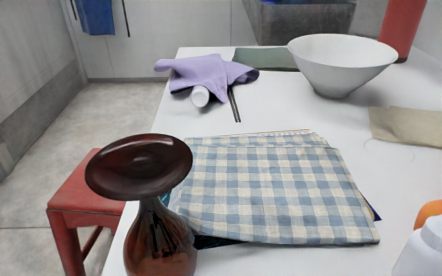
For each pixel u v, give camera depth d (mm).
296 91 596
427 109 532
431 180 379
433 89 599
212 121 502
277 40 1041
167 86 620
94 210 739
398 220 327
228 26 2247
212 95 583
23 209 1333
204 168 372
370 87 609
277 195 332
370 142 449
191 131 477
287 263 285
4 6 1523
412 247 236
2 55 1503
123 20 2208
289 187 343
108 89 2365
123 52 2342
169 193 363
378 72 498
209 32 2269
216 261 287
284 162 380
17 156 1598
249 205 320
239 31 2270
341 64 613
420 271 235
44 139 1790
